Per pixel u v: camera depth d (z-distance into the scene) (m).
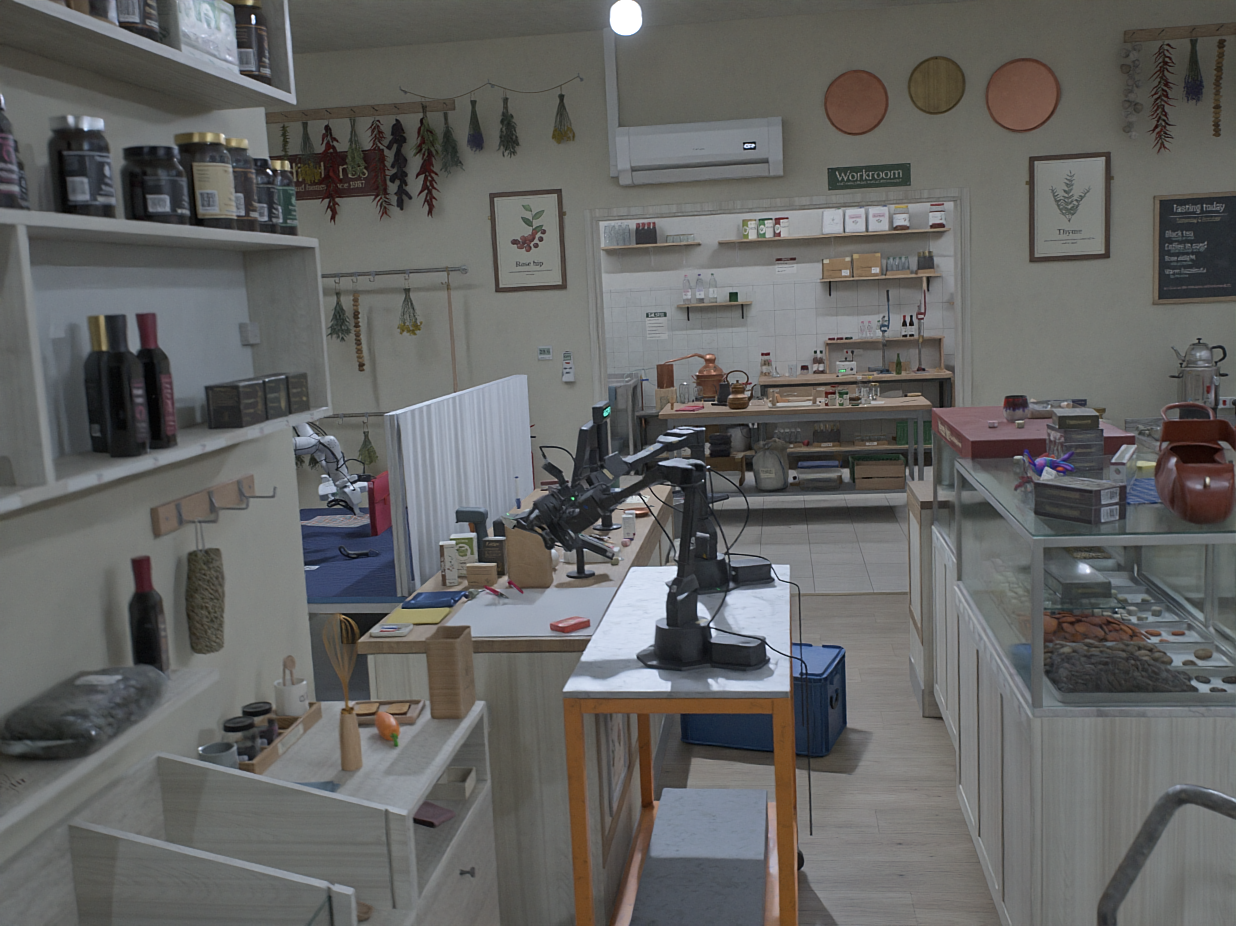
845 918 3.455
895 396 9.457
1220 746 2.683
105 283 2.028
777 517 9.398
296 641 2.789
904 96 6.510
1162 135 6.373
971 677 3.636
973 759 3.646
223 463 2.453
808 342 12.079
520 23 6.403
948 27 6.432
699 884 3.032
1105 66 6.361
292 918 1.826
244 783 2.107
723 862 3.142
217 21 2.142
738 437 11.790
